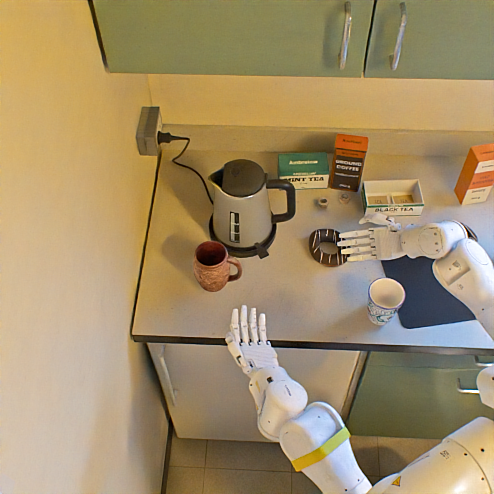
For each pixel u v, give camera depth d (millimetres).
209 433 2219
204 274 1538
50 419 1021
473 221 1724
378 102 1727
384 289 1538
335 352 1641
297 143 1847
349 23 1095
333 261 1628
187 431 2214
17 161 858
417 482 875
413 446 2290
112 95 1342
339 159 1693
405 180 1739
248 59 1220
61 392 1072
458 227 1421
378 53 1192
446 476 869
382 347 1536
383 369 1740
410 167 1837
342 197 1771
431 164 1842
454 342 1524
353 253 1674
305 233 1713
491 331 1335
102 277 1309
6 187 826
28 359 920
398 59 1156
